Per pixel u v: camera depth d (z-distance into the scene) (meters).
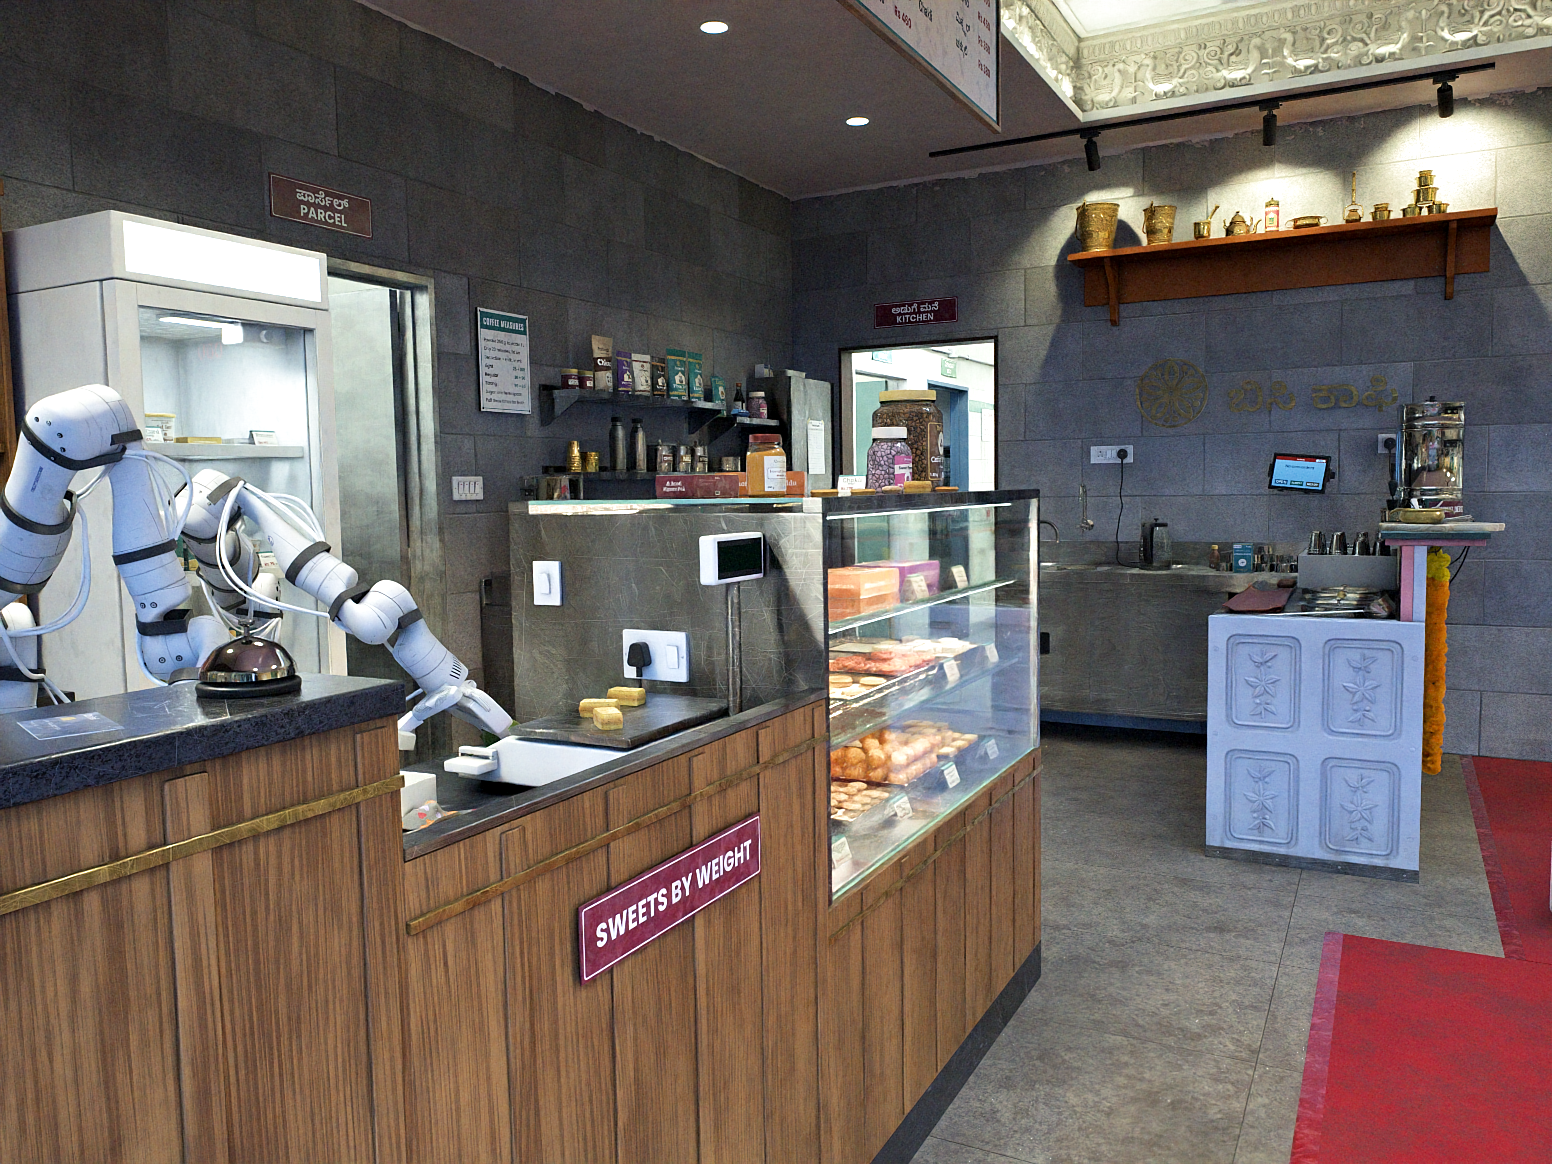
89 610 2.736
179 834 0.870
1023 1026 2.800
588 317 5.154
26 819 0.776
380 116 4.082
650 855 1.435
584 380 4.931
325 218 3.878
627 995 1.390
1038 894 3.043
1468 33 4.749
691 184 5.877
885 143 5.795
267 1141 0.949
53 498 1.470
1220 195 5.725
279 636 2.228
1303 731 3.851
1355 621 3.753
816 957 1.858
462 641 4.498
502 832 1.194
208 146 3.498
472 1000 1.160
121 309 2.612
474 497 4.522
